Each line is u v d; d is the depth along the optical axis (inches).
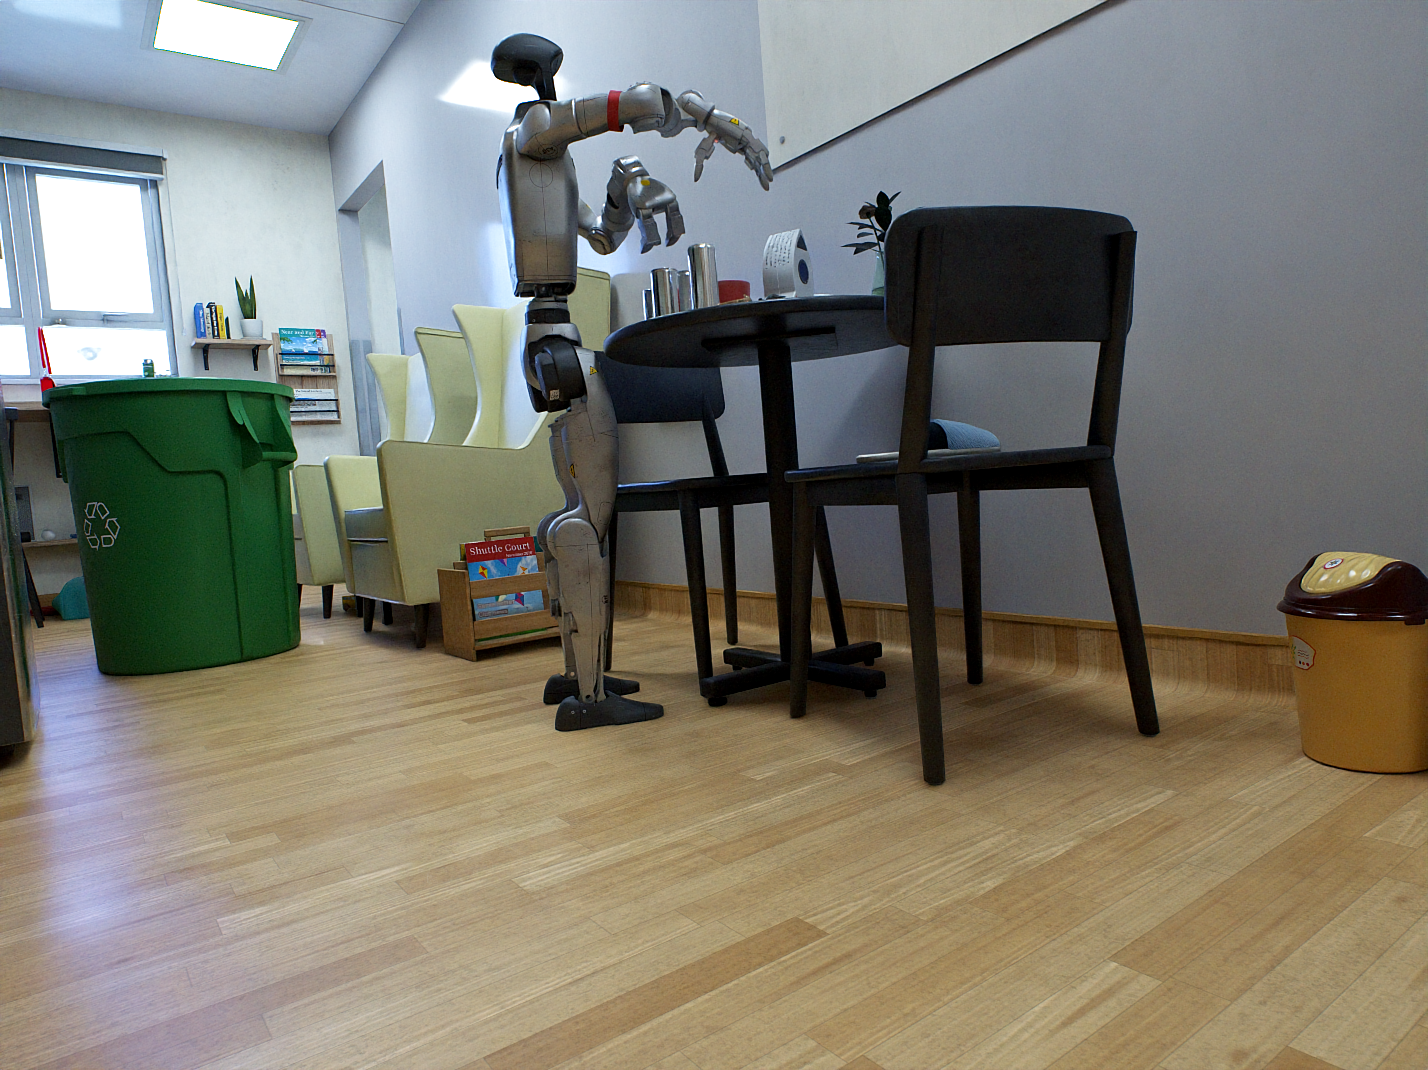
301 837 49.02
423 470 107.39
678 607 116.83
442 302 173.21
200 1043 30.43
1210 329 60.91
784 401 73.46
